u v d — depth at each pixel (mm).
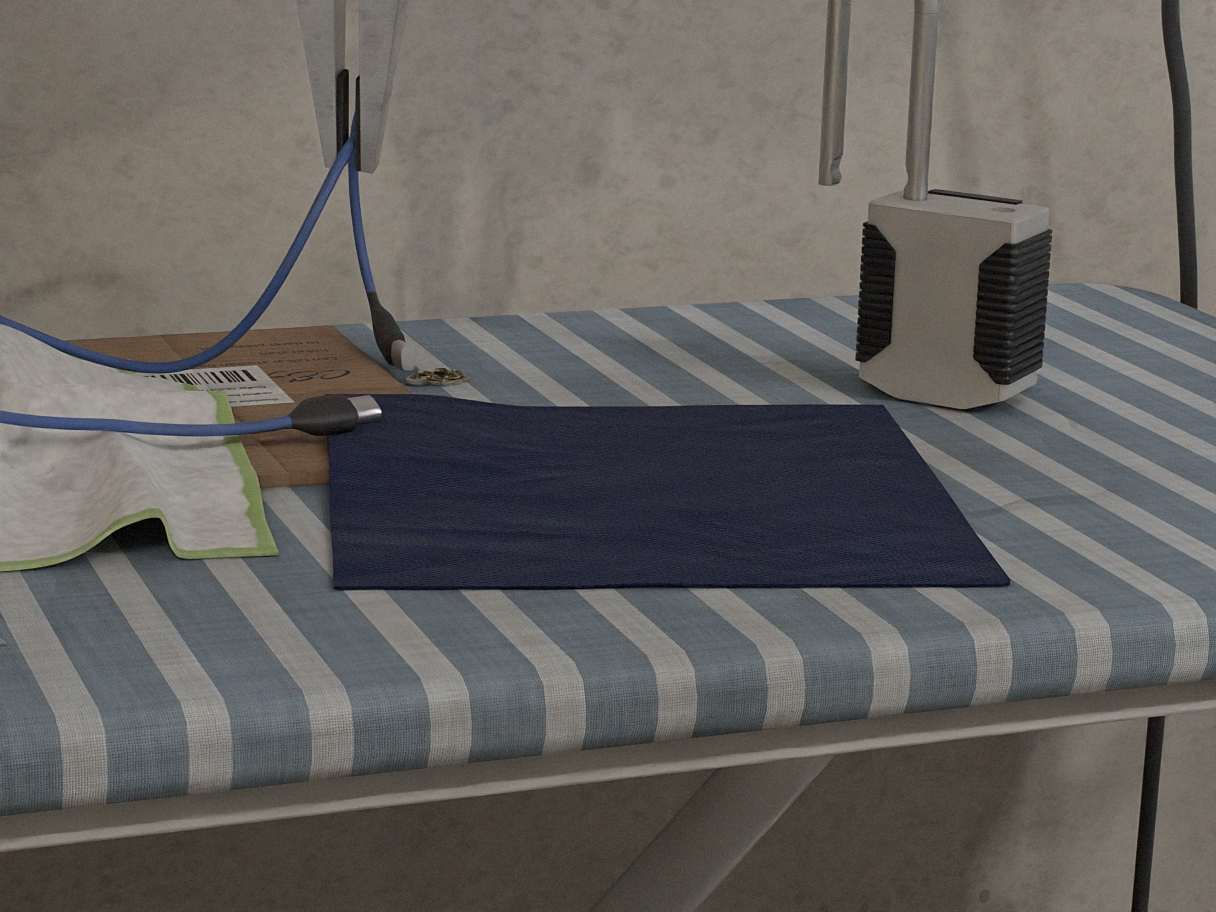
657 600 781
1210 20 1218
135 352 1006
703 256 1165
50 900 1140
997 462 920
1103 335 1091
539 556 811
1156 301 1149
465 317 1088
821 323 1096
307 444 902
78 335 1083
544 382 999
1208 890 1343
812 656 750
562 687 726
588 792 1213
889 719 776
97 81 1060
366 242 1113
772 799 987
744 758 764
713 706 740
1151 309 1135
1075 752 1295
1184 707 810
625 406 967
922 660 760
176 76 1070
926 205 973
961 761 1275
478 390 987
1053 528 854
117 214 1076
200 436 878
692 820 988
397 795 730
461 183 1120
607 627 759
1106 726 1298
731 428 942
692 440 926
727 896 1251
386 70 917
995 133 1197
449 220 1123
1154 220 1235
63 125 1060
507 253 1135
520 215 1132
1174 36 1126
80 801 688
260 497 849
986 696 771
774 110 1159
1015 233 954
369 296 1029
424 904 1200
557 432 931
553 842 1213
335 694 709
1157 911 1336
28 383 902
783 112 1160
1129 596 796
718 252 1167
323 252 1108
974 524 856
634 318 1095
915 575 804
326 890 1182
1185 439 953
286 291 1107
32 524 823
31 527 820
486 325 1077
